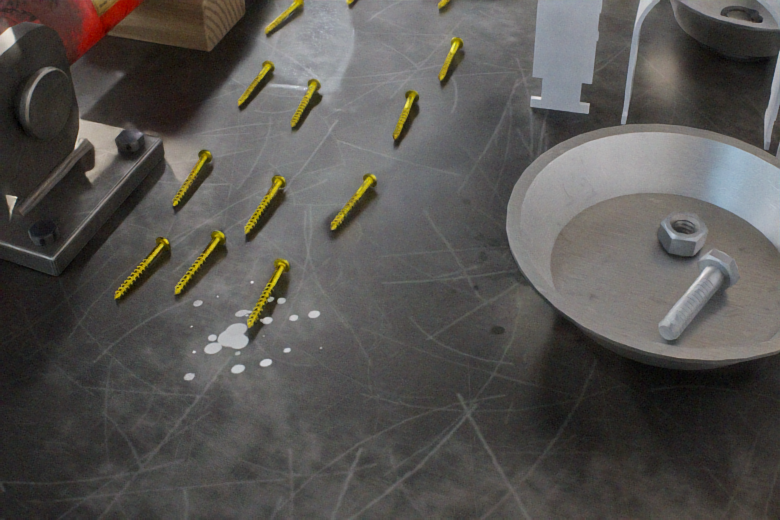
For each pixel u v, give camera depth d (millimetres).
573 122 564
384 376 433
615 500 386
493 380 431
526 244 437
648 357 406
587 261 463
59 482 393
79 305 465
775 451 400
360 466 400
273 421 416
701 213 486
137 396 426
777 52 591
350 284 473
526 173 467
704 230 460
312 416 418
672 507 383
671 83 592
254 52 620
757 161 476
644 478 393
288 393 427
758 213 476
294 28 640
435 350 444
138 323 457
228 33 638
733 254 465
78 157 525
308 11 656
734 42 584
